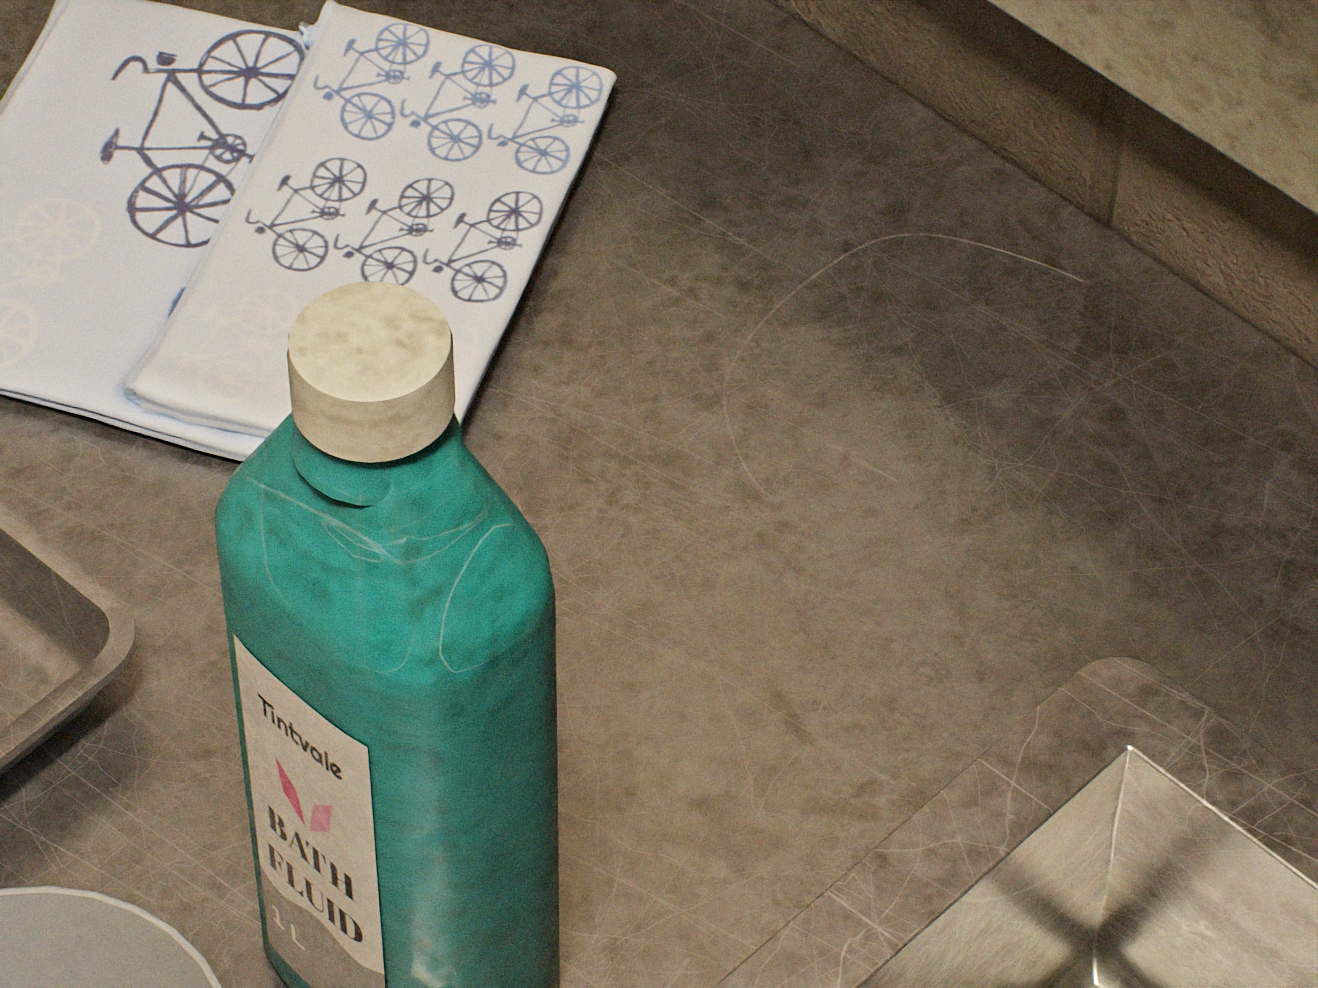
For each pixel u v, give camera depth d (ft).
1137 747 2.756
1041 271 3.975
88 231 3.952
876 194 4.046
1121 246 4.000
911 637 3.657
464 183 3.981
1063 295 3.953
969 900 2.690
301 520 2.873
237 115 4.078
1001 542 3.735
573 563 3.712
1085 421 3.840
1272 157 3.565
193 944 3.419
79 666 3.600
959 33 4.035
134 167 4.025
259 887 3.312
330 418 2.763
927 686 3.618
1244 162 3.599
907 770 3.554
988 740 3.577
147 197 4.000
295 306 3.867
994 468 3.798
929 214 4.028
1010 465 3.800
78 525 3.736
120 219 3.973
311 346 2.775
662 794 3.533
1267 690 3.620
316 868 3.157
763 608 3.678
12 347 3.840
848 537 3.737
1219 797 2.728
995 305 3.943
